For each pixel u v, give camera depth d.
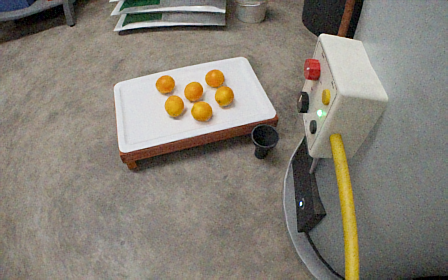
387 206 0.401
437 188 0.278
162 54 1.277
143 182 0.927
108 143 1.007
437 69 0.224
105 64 1.247
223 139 0.963
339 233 0.579
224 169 0.960
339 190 0.377
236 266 0.784
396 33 0.287
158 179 0.934
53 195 0.881
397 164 0.356
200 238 0.831
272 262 0.790
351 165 0.486
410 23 0.245
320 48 0.422
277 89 1.164
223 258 0.798
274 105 1.116
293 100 1.133
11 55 1.397
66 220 0.835
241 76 1.066
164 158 0.978
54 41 1.404
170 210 0.877
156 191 0.911
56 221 0.829
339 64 0.376
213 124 0.935
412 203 0.340
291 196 0.902
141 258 0.788
